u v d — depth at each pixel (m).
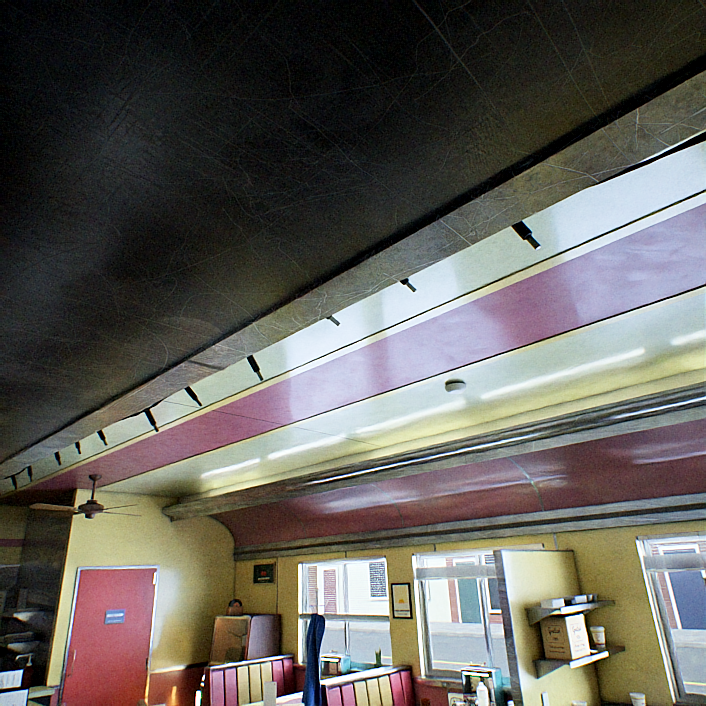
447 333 2.592
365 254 0.336
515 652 3.312
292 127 0.239
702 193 1.673
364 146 0.251
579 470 4.232
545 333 2.638
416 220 0.305
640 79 0.223
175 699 6.256
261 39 0.199
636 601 3.887
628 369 3.139
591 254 1.987
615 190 1.649
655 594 3.880
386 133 0.244
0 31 0.193
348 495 5.684
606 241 1.898
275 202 0.286
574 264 2.048
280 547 6.696
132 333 0.427
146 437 4.149
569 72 0.218
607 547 4.112
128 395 0.553
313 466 5.333
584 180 0.274
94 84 0.214
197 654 6.592
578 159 0.259
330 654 5.615
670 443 3.737
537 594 3.701
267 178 0.269
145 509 6.671
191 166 0.259
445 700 4.721
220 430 4.077
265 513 6.684
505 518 4.714
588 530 4.239
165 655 6.323
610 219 1.788
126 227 0.301
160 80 0.214
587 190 1.642
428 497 5.205
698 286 2.251
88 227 0.299
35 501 6.953
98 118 0.230
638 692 3.742
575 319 2.503
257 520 6.908
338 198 0.285
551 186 0.277
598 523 4.167
